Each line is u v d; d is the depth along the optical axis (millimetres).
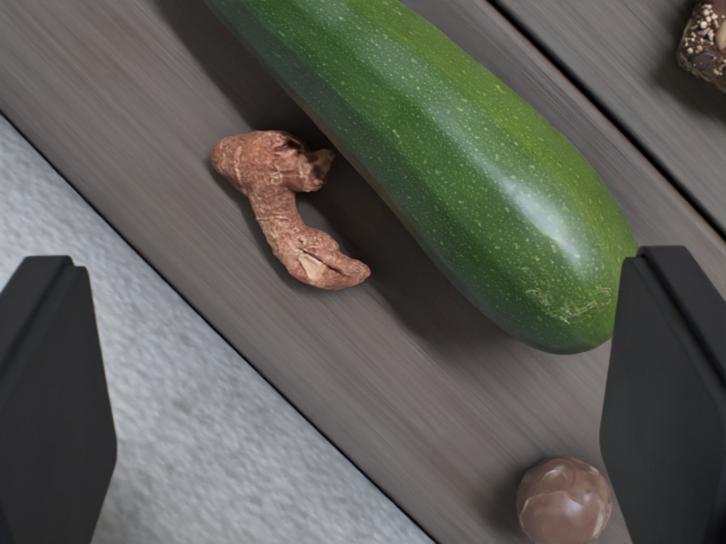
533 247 239
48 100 331
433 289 310
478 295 254
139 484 273
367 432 336
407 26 253
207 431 309
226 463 304
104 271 328
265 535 293
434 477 334
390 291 315
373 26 250
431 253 260
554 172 242
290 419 343
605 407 120
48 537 93
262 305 332
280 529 300
